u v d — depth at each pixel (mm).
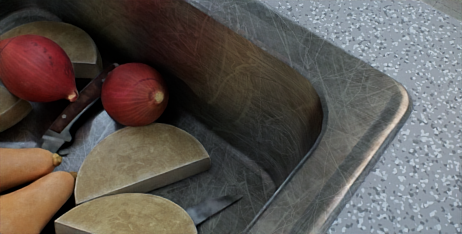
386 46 356
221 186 472
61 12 572
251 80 391
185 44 424
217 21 368
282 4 378
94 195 433
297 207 281
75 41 536
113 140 468
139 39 479
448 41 360
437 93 333
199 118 507
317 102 336
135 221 404
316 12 374
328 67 340
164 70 487
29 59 452
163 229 396
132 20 462
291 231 273
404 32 364
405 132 314
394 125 313
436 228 278
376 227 278
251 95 406
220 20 367
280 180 454
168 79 495
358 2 381
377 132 309
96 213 414
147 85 453
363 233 276
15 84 457
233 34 365
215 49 397
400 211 284
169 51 453
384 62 347
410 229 278
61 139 488
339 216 281
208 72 429
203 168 475
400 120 315
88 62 518
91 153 459
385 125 312
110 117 514
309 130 357
